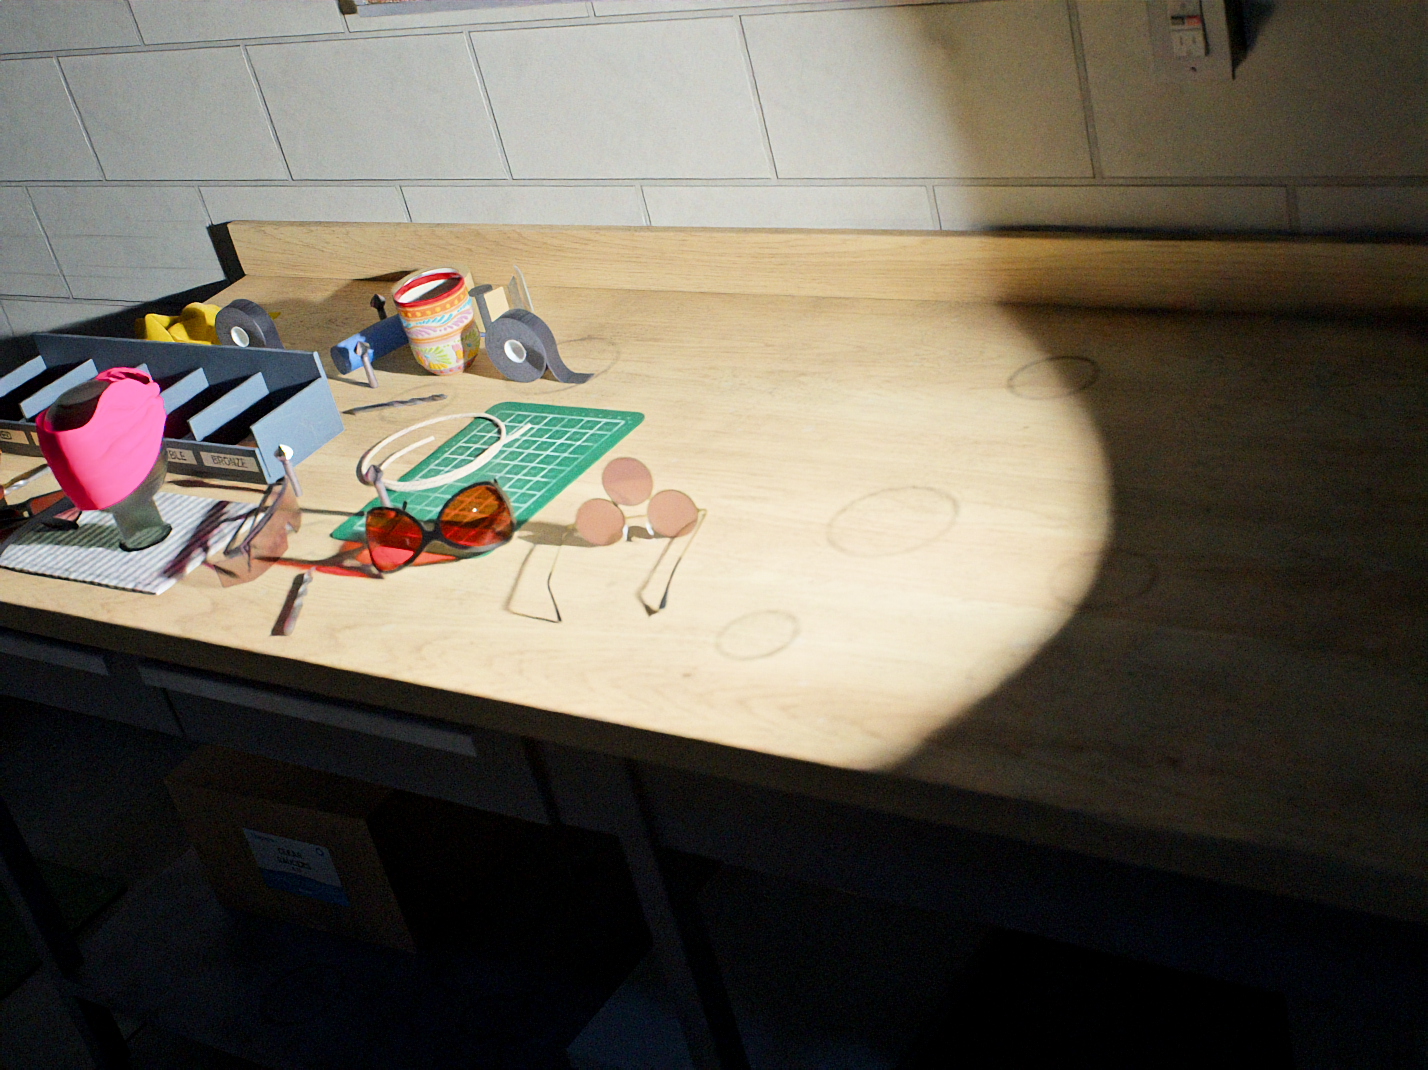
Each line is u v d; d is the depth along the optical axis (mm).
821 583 1792
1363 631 1539
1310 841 1351
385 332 2483
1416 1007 1409
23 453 2521
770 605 1780
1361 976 1422
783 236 2334
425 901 2576
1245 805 1398
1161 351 2024
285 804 2543
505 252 2603
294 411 2278
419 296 2423
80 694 2248
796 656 1699
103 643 2094
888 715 1593
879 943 2338
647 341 2361
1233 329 2028
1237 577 1643
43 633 2155
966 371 2091
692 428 2129
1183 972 2224
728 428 2109
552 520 2023
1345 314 1991
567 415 2229
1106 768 1470
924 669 1636
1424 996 1399
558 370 2319
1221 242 2026
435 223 2670
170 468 2354
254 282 2891
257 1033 2513
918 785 1513
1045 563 1732
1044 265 2156
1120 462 1851
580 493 2060
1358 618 1555
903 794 1528
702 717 1653
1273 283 2017
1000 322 2174
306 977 2586
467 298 2385
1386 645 1517
